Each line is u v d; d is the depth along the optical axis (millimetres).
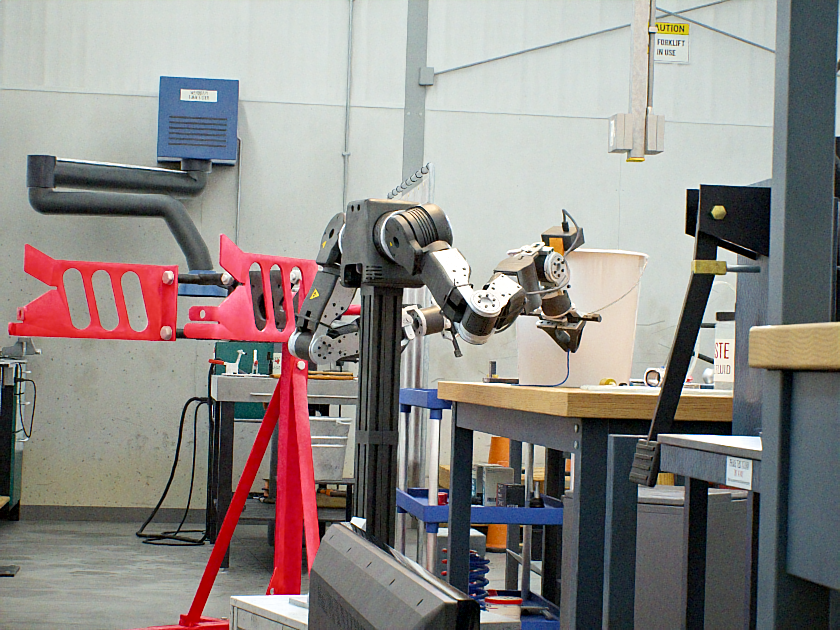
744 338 2871
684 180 11534
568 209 11444
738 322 2905
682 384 2772
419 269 3527
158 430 11122
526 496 6475
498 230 11390
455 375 11340
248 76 11228
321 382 8543
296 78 11267
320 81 11284
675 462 2559
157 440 11120
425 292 8826
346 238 3712
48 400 11049
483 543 7091
